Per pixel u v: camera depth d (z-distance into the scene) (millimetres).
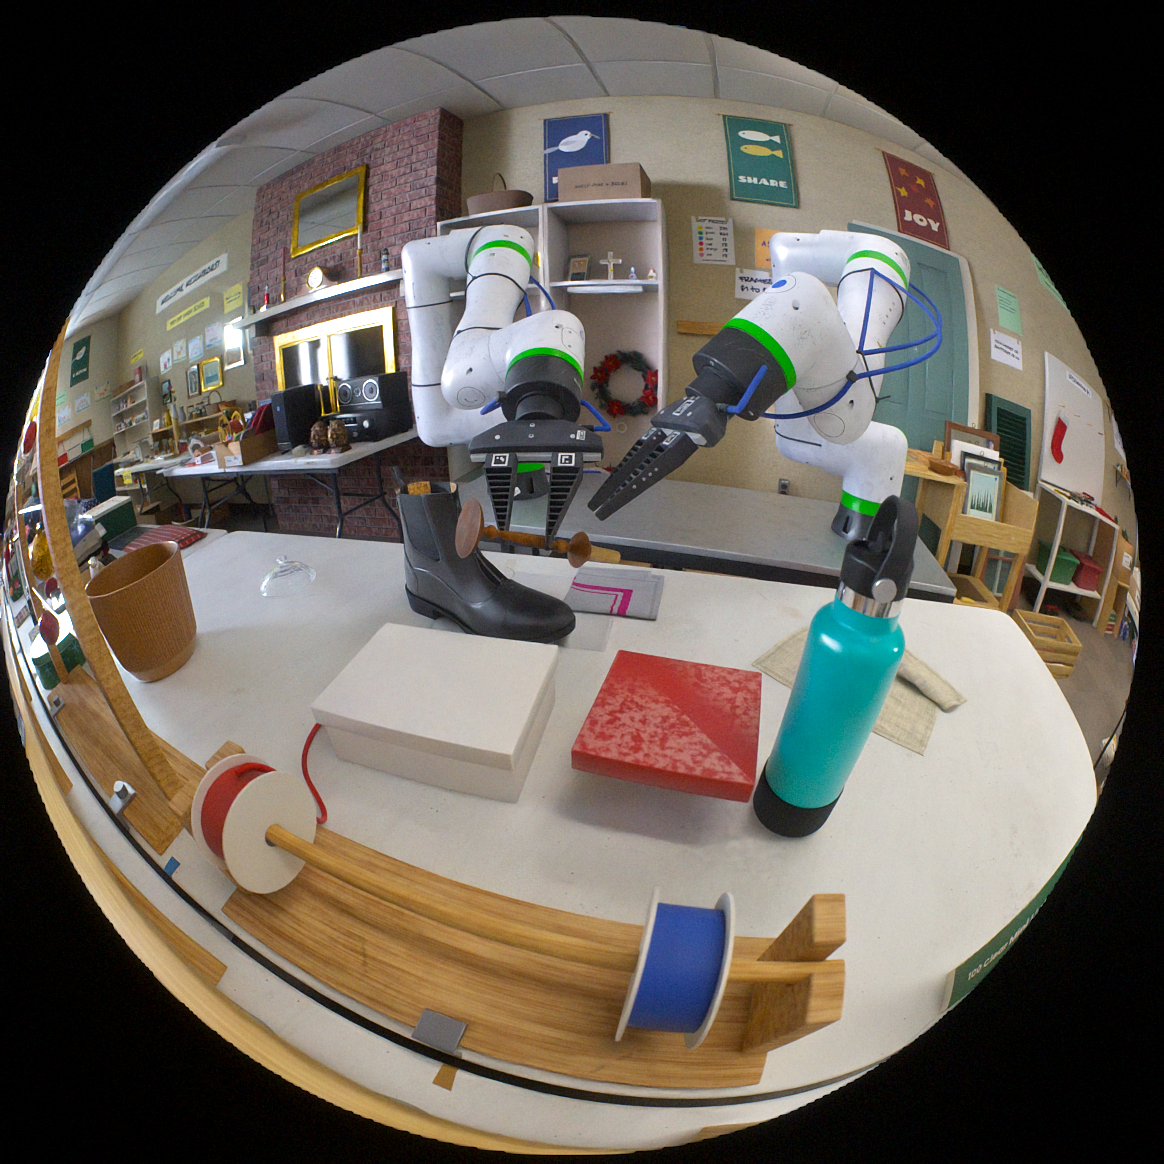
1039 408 1701
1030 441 1762
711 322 2192
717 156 1720
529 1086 540
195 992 54
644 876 340
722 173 1770
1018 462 1842
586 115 1729
